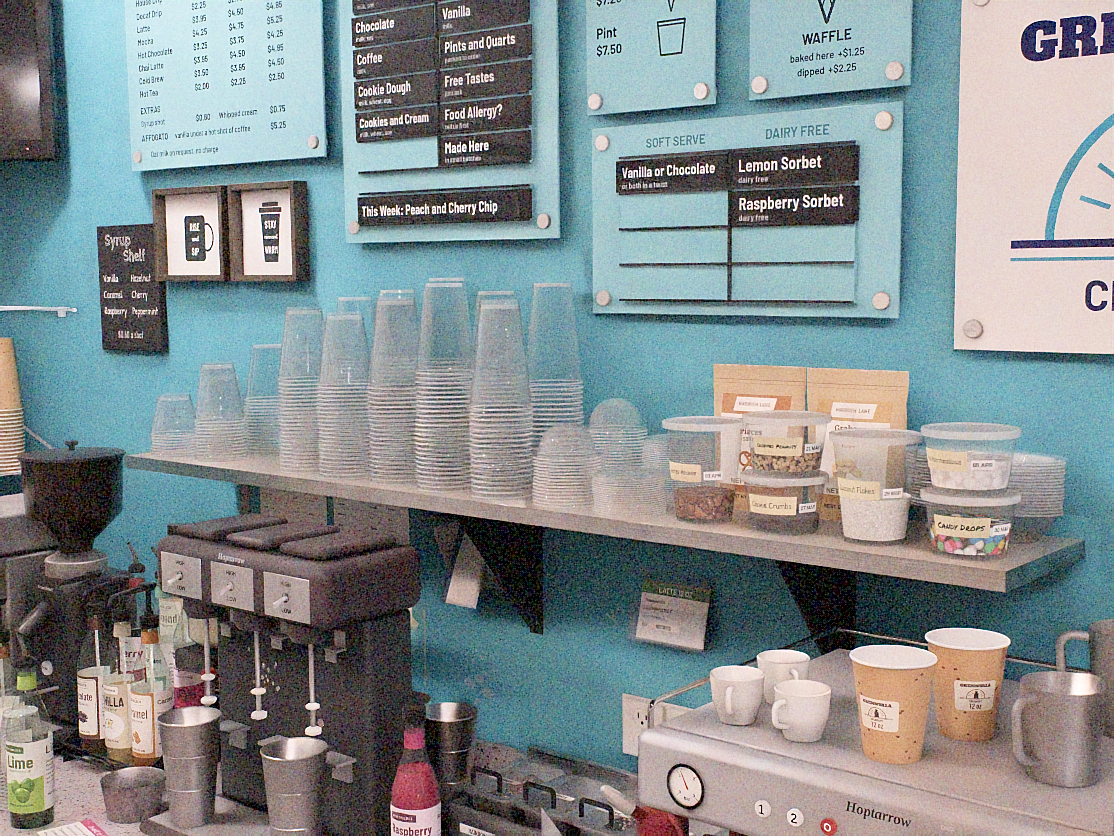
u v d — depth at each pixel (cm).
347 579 216.2
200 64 290.2
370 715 224.5
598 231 229.7
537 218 237.5
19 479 352.1
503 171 241.4
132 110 306.0
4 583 295.1
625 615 236.0
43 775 245.5
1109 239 179.3
